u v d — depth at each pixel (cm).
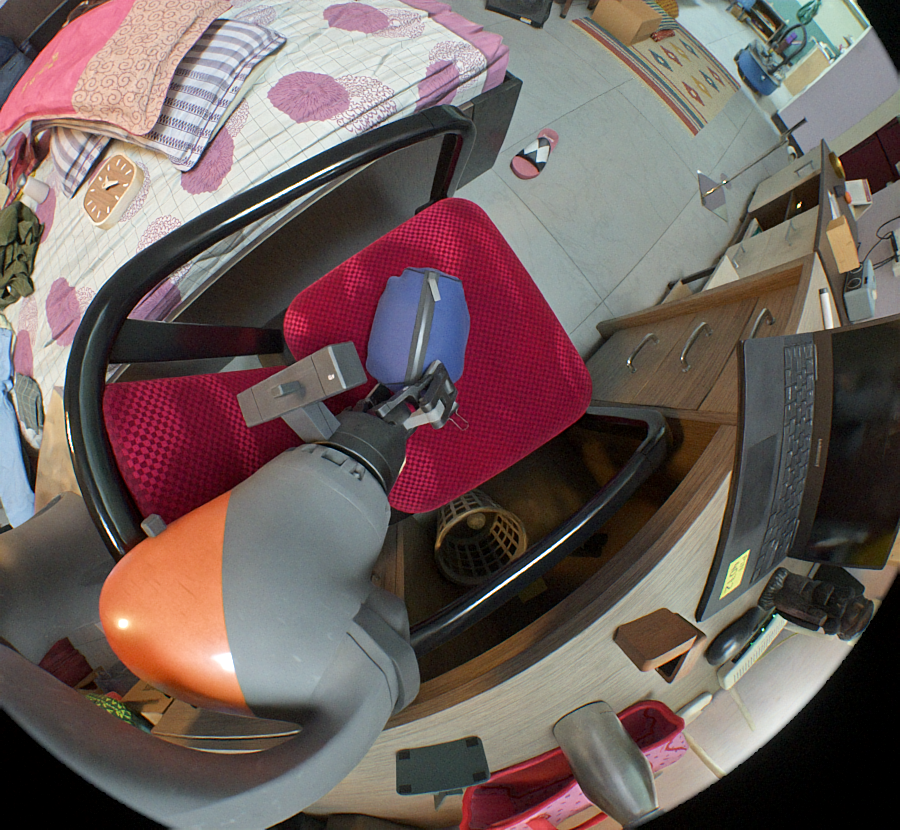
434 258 50.9
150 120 41.2
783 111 105.9
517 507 90.9
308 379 22.4
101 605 8.1
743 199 108.1
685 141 111.4
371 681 8.9
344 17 58.6
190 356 35.0
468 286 50.4
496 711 16.8
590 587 25.3
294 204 61.6
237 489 17.7
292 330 50.4
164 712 23.2
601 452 73.3
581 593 25.4
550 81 113.4
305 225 67.0
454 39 56.8
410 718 17.3
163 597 9.2
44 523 24.3
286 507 16.3
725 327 42.1
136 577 9.7
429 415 27.4
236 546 12.8
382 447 25.1
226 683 7.3
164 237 29.3
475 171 99.4
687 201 106.3
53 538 23.5
